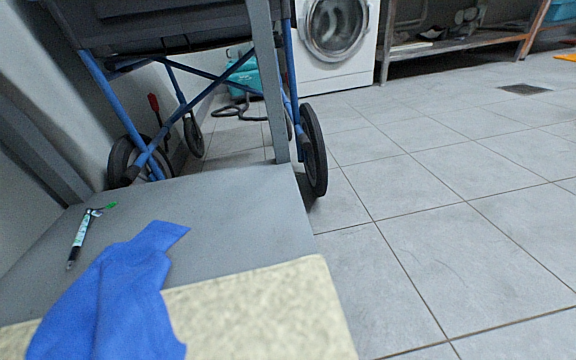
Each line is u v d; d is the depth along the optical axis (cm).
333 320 21.5
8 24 40.4
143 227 36.0
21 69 41.1
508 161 79.1
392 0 134.0
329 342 20.1
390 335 42.2
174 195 42.0
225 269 28.1
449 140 94.8
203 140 113.3
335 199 73.9
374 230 62.0
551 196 64.3
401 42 182.4
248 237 31.8
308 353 19.8
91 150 53.4
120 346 19.4
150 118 83.3
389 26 142.0
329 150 100.1
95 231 36.6
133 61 59.9
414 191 72.6
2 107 33.0
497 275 48.6
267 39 33.0
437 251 54.8
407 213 65.6
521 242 54.1
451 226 60.1
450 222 61.2
